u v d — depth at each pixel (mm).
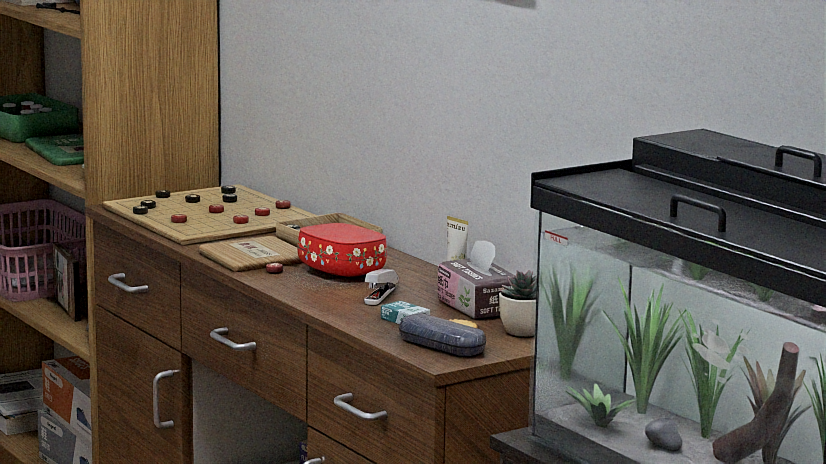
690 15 2876
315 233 3406
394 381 3016
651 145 2732
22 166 4251
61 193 4828
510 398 3007
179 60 4026
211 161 4120
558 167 3186
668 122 2947
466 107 3380
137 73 3979
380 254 3393
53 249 4432
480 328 3127
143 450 3818
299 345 3249
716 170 2628
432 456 2953
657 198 2583
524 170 3264
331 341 3160
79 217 4724
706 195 2604
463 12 3351
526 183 3264
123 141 3994
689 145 2716
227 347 3466
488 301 3170
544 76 3186
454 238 3332
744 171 2583
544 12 3164
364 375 3088
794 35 2705
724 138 2767
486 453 3003
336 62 3716
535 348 2739
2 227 4800
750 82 2789
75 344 4151
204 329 3532
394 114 3572
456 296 3208
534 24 3190
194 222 3713
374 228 3625
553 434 2733
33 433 4651
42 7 4168
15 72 4776
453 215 3455
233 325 3437
